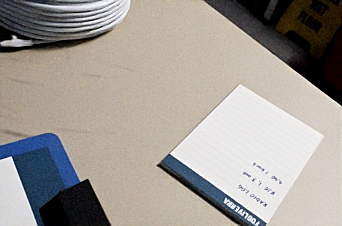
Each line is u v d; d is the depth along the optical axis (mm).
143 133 411
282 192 390
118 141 399
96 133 400
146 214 353
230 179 388
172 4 571
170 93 455
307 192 402
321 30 1802
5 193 337
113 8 471
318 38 1817
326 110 486
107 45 488
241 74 500
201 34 538
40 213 332
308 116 474
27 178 350
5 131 382
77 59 463
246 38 551
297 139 439
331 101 499
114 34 504
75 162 374
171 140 412
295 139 438
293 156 422
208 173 388
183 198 371
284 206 386
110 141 397
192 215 361
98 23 467
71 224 317
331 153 442
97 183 364
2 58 442
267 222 365
